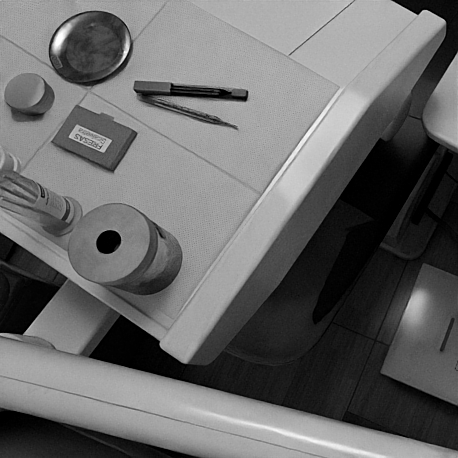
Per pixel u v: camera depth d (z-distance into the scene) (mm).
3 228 654
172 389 572
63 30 723
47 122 695
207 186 678
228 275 644
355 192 1227
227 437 553
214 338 653
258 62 725
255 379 1699
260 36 739
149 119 700
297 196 672
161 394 566
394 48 769
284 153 692
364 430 578
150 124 698
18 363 569
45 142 688
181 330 626
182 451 562
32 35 727
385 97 752
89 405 558
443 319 1646
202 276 649
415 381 1597
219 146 692
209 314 632
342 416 1678
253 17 756
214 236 662
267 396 1687
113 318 747
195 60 723
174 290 643
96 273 554
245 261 649
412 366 1608
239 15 752
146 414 557
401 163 1232
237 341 1209
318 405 1684
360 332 1745
